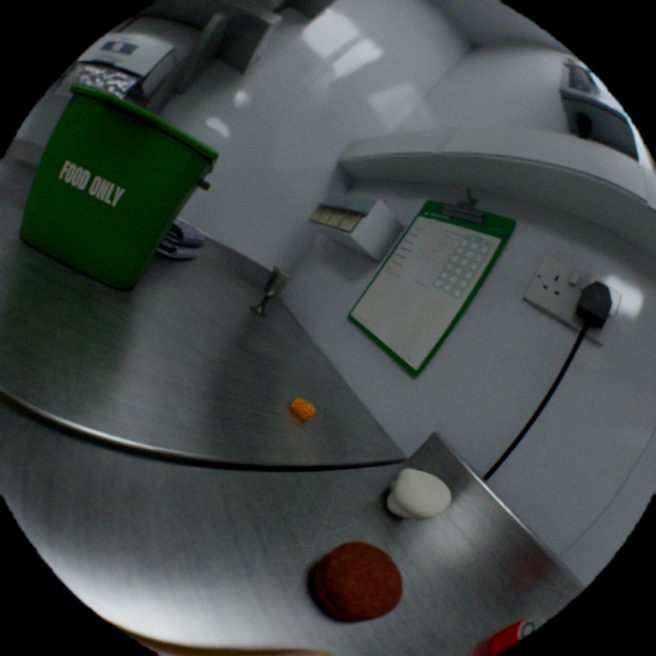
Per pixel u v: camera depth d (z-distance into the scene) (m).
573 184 0.210
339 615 0.072
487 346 0.330
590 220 0.230
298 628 0.063
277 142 0.625
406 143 0.491
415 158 0.466
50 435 0.068
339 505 0.173
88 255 0.201
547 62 0.260
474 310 0.364
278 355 0.407
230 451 0.175
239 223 0.704
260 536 0.112
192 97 0.442
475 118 0.478
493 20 0.299
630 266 0.171
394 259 0.518
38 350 0.101
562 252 0.270
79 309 0.167
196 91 0.436
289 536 0.123
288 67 0.497
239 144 0.582
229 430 0.195
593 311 0.197
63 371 0.112
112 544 0.054
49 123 0.202
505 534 0.172
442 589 0.117
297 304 0.751
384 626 0.076
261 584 0.082
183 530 0.088
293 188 0.723
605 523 0.093
